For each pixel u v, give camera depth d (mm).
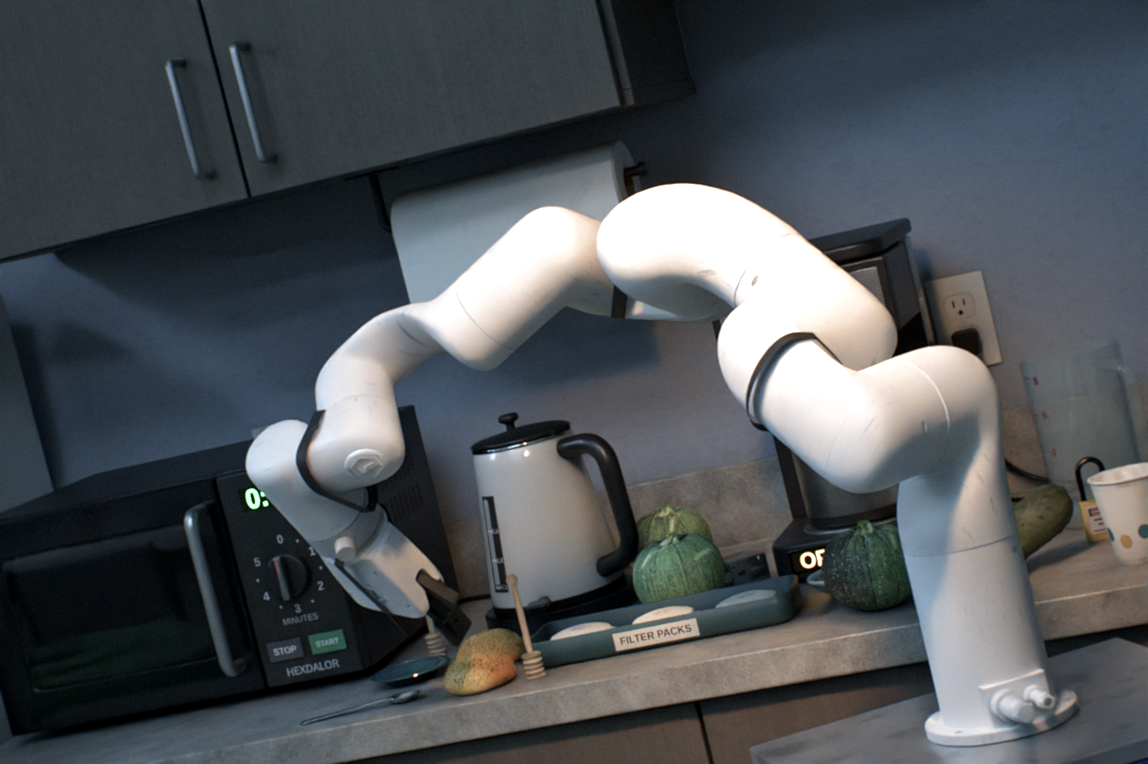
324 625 2707
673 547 2630
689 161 2961
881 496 2648
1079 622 2295
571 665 2528
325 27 2700
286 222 3110
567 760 2469
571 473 2756
